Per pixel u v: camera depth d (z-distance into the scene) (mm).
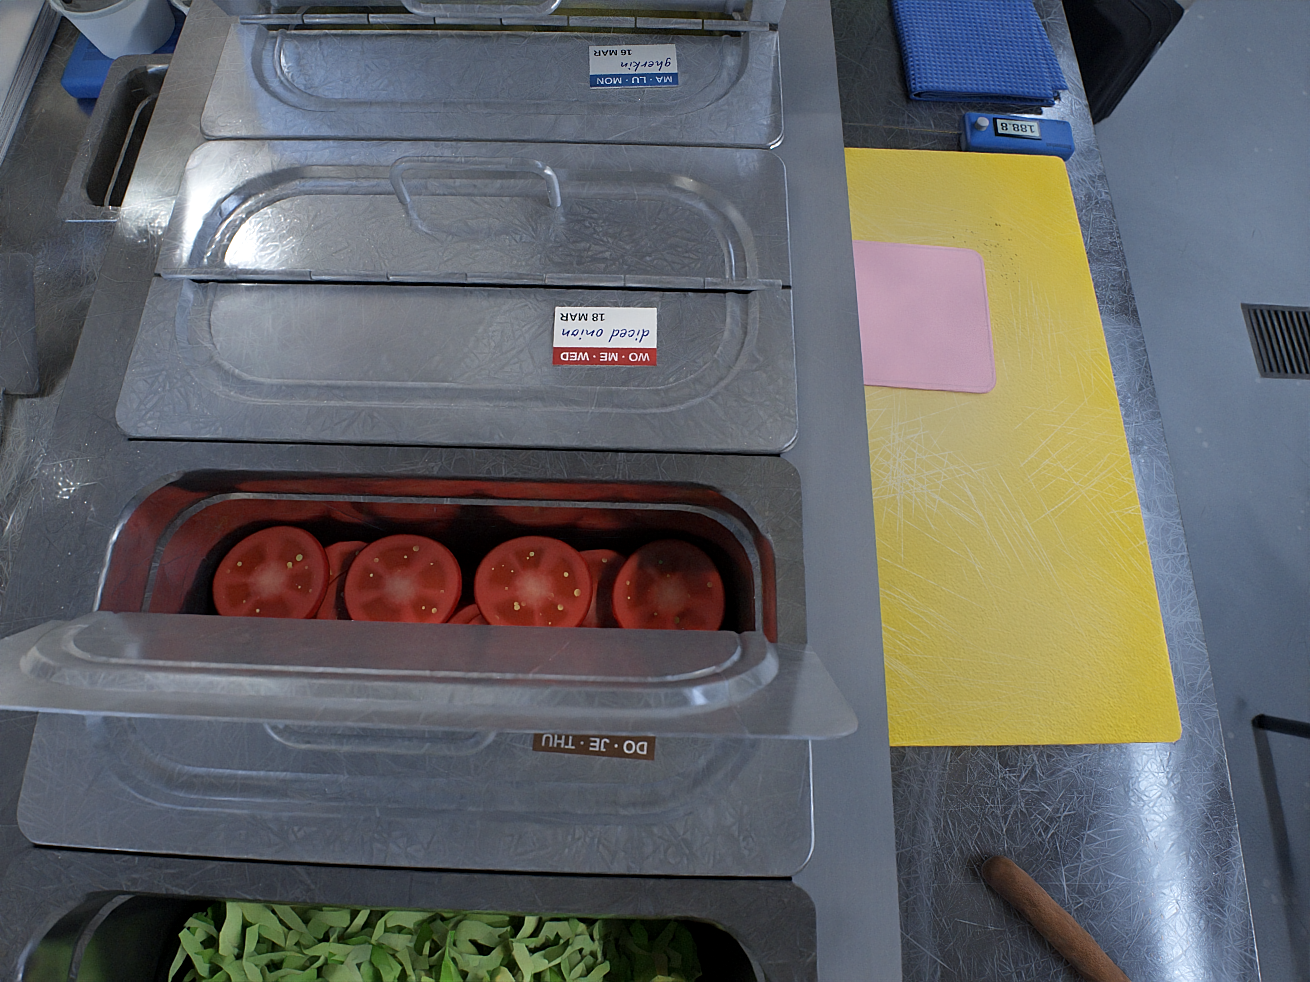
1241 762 1386
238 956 336
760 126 400
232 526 385
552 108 409
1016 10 762
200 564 381
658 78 415
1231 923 502
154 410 342
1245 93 1936
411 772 299
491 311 367
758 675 264
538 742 302
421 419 342
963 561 563
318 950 331
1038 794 529
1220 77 1952
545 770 300
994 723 526
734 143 396
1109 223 691
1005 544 568
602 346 360
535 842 287
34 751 293
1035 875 512
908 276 640
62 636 272
